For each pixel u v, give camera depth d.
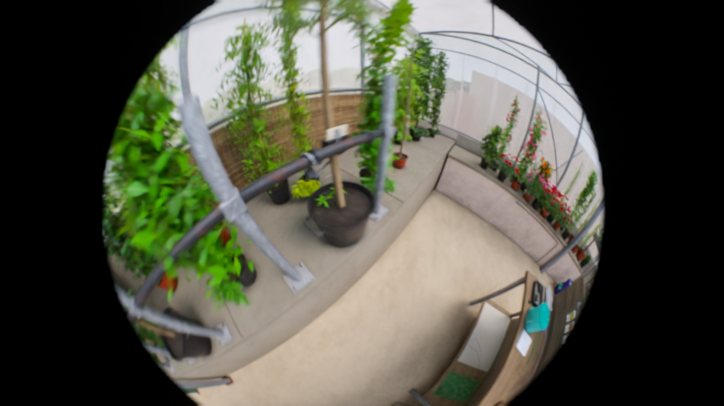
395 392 0.449
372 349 0.820
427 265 1.368
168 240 0.119
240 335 0.331
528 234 1.085
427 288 1.191
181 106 0.058
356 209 0.598
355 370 0.670
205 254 0.237
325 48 0.188
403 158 1.127
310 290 0.551
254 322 0.397
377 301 1.149
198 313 0.317
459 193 1.928
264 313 0.438
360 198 0.642
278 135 0.899
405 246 1.551
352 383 0.564
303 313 0.700
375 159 0.778
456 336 0.762
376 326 0.979
